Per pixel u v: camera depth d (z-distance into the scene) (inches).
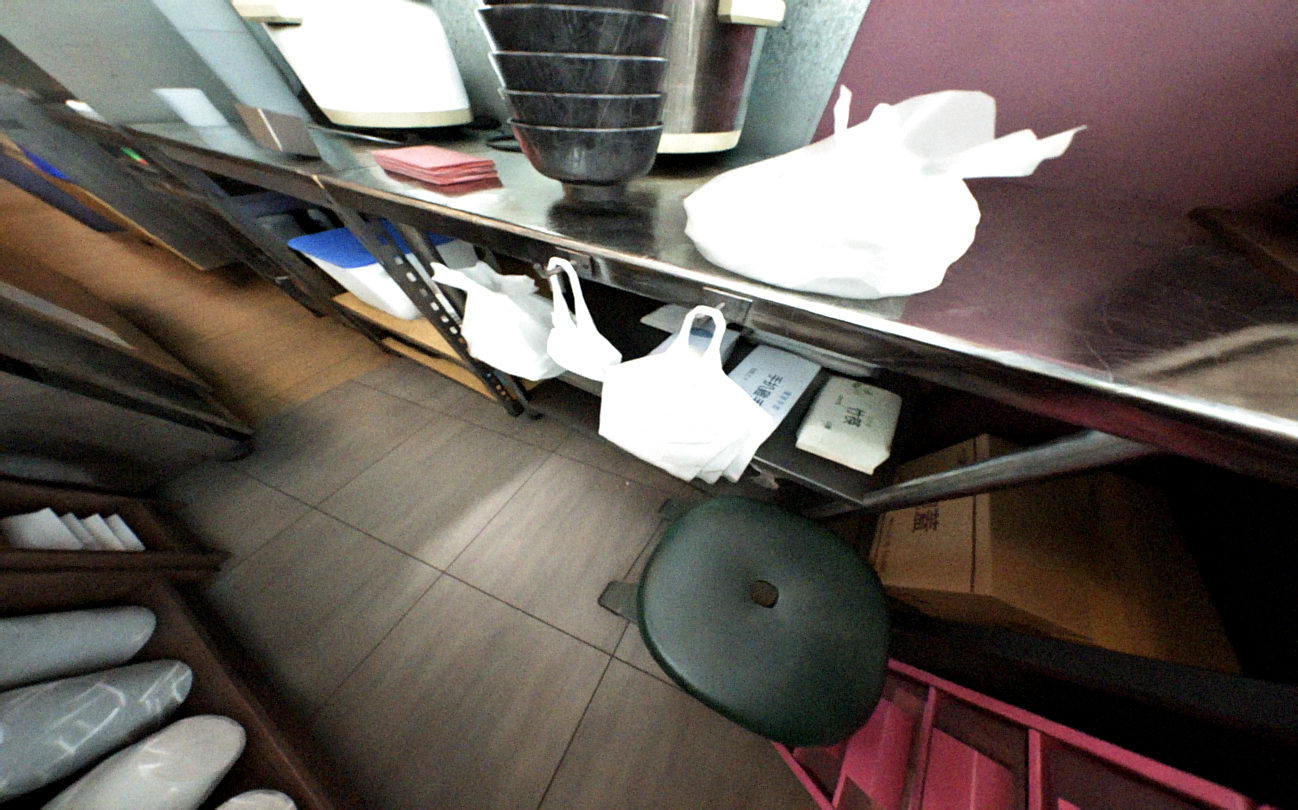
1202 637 17.48
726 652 12.36
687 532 15.47
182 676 20.47
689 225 9.03
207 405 33.42
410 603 27.14
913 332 7.32
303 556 29.45
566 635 25.90
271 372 46.29
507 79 9.84
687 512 16.38
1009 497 23.05
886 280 7.17
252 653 24.61
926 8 14.83
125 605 23.61
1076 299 8.39
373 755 21.18
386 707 22.76
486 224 11.72
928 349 7.38
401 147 20.19
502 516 32.53
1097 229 12.47
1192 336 7.29
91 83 22.10
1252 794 15.22
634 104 10.08
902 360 7.92
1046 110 15.45
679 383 11.95
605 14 8.18
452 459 37.01
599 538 31.27
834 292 8.00
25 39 19.91
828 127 19.64
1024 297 8.39
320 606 26.82
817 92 18.64
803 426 18.77
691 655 12.22
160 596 24.05
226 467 35.54
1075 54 13.98
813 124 19.72
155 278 64.31
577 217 11.84
